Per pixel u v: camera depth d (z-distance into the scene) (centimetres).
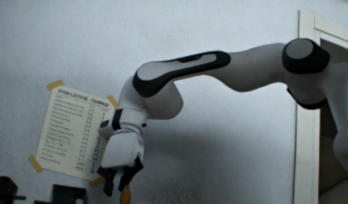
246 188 217.4
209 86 229.8
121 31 225.3
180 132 216.8
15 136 193.0
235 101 231.4
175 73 166.2
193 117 221.5
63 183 192.8
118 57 220.1
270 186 221.6
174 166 210.3
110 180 166.0
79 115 204.6
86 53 215.8
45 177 191.3
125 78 217.5
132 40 225.4
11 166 188.4
